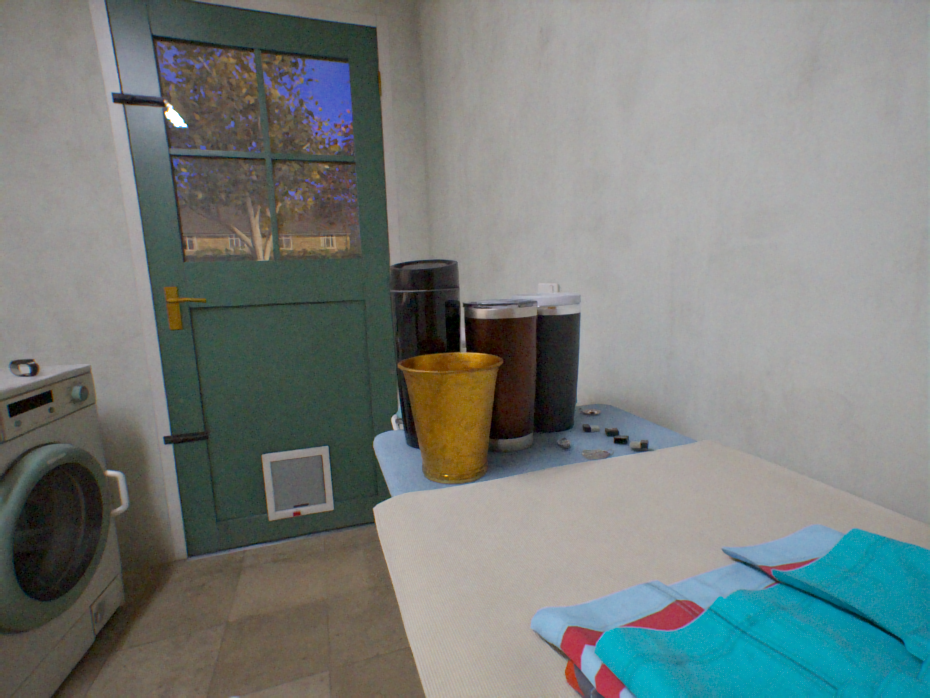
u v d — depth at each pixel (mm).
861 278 434
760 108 515
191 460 1822
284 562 1819
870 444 439
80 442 1411
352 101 1830
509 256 1197
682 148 624
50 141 1566
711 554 335
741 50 533
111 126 1609
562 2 871
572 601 292
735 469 473
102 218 1634
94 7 1559
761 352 536
